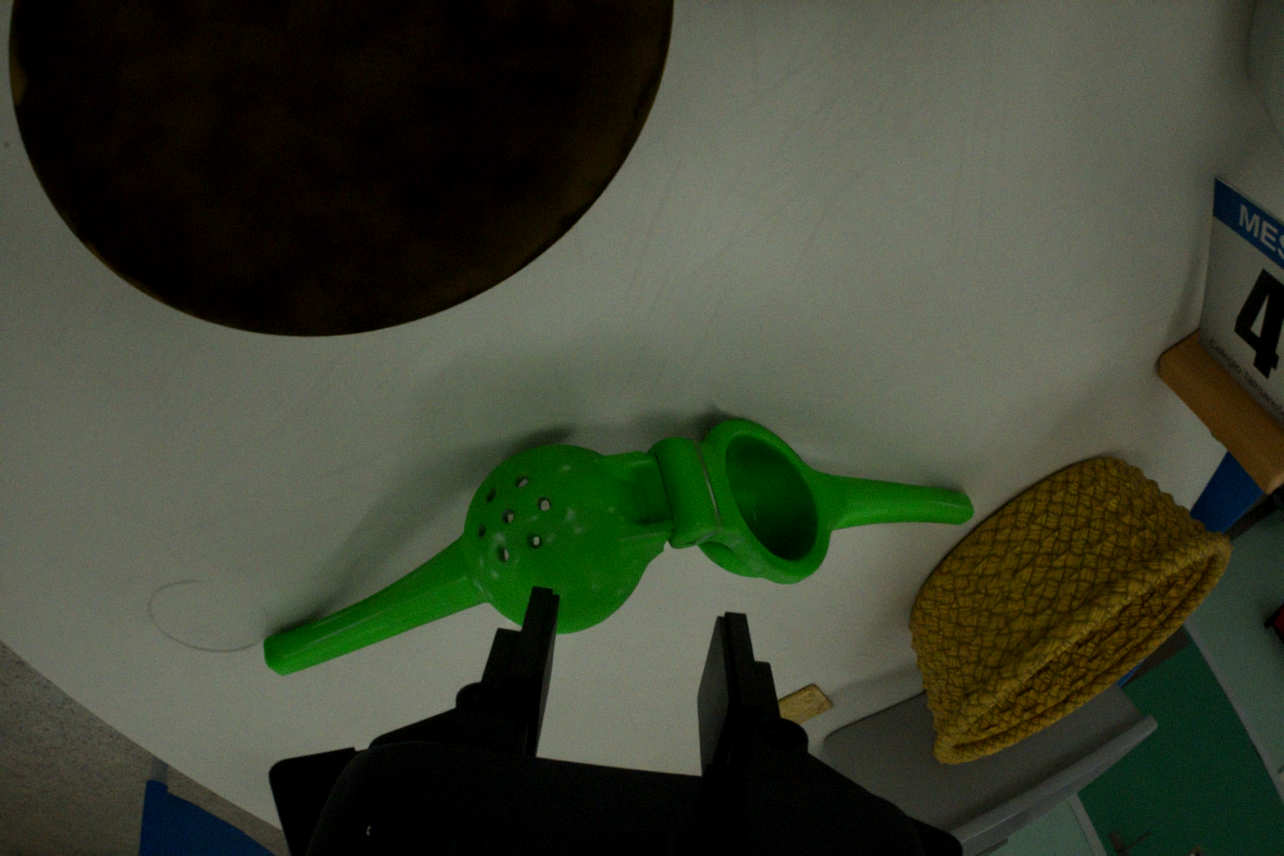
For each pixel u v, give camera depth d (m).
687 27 0.167
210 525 0.236
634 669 0.387
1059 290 0.271
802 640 0.421
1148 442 0.397
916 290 0.250
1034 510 0.364
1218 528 0.522
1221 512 0.515
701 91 0.180
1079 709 0.520
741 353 0.249
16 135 0.127
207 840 0.645
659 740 0.474
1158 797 2.109
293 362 0.202
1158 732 2.295
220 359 0.194
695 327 0.236
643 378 0.245
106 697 0.292
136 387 0.190
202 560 0.246
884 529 0.358
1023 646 0.327
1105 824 2.103
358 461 0.235
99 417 0.192
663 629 0.364
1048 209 0.239
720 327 0.238
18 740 1.402
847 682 0.497
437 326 0.209
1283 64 0.176
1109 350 0.312
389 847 0.092
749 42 0.173
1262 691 2.256
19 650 0.252
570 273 0.209
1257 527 2.819
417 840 0.094
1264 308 0.251
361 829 0.096
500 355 0.223
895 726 0.559
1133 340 0.313
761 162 0.200
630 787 0.111
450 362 0.219
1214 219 0.263
